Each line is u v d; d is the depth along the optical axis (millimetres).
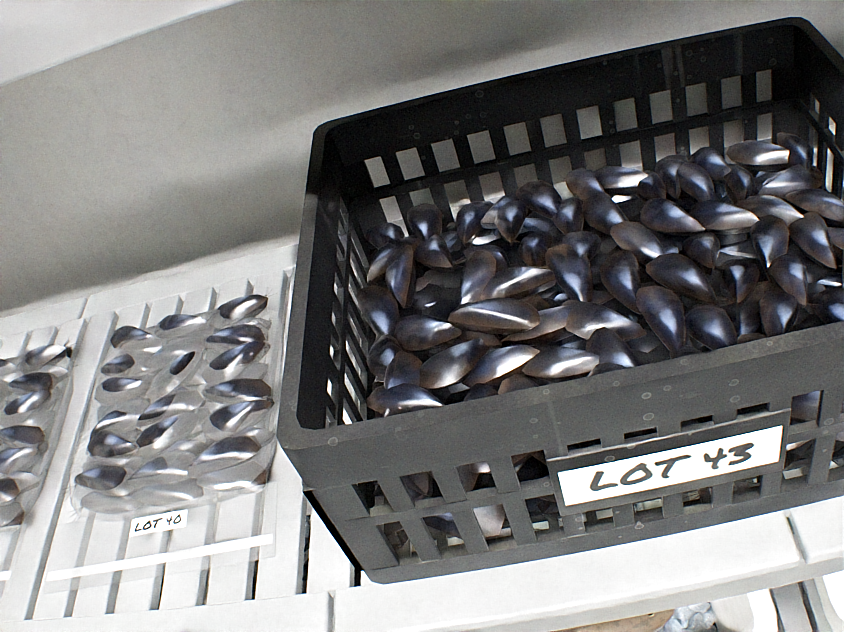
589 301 606
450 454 444
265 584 579
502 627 530
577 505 483
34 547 659
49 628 594
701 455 452
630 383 409
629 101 798
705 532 515
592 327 569
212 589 587
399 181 724
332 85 781
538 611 511
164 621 576
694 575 496
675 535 520
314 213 591
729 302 557
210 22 730
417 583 548
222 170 844
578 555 531
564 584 518
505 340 611
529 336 579
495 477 462
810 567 496
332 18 732
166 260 925
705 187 636
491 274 637
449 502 478
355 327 676
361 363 657
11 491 665
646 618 846
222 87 777
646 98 669
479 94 659
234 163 839
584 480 464
